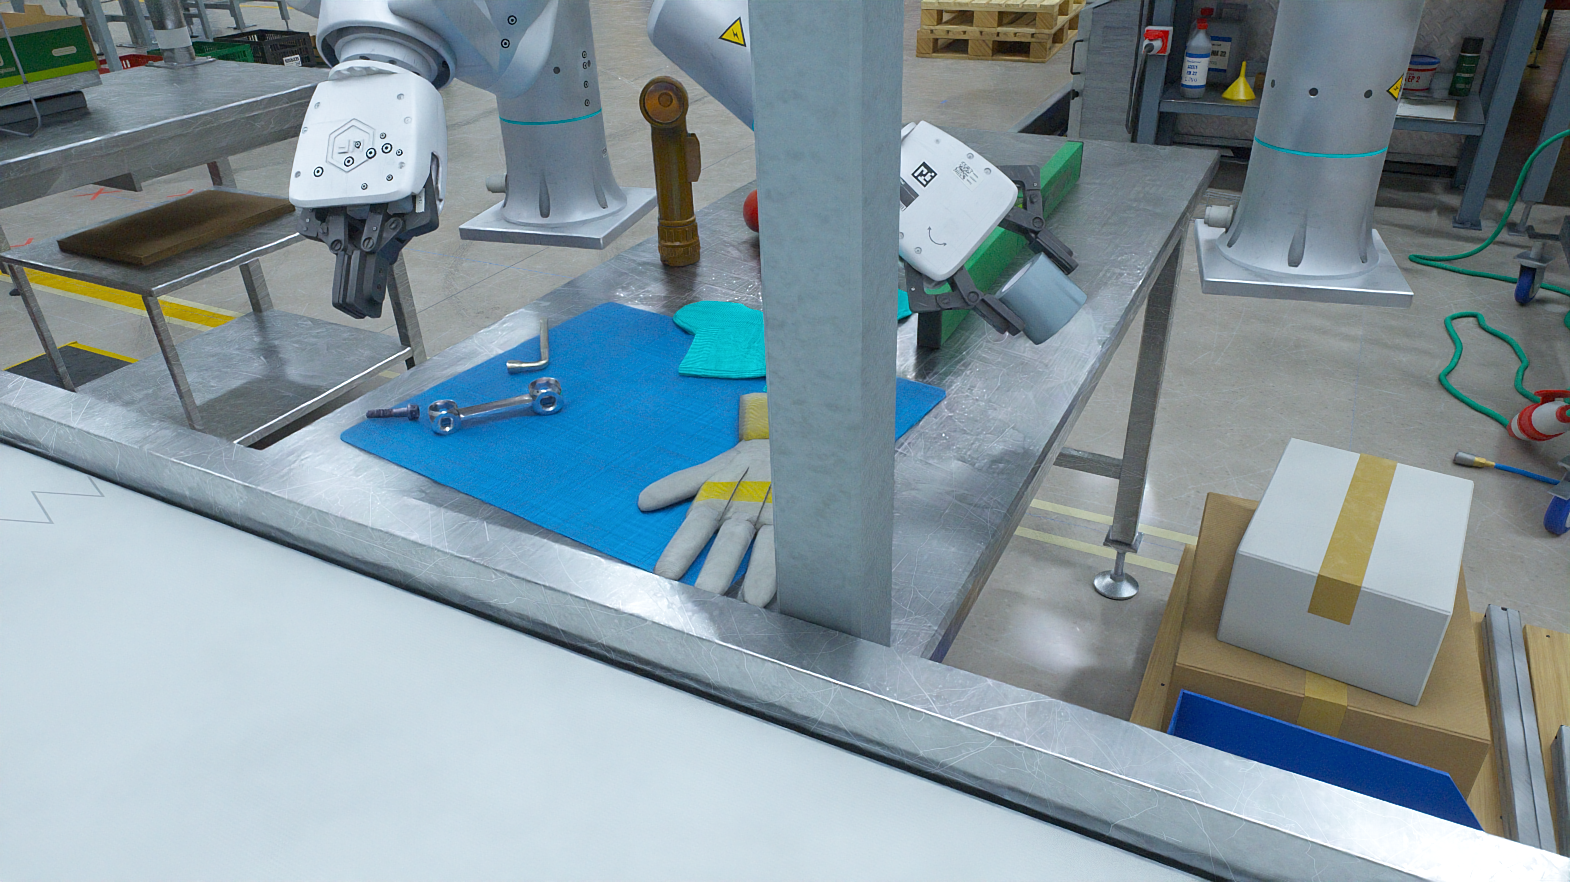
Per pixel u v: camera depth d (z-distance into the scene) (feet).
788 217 1.177
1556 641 5.079
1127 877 1.197
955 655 5.818
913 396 2.915
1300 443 5.005
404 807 1.317
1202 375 8.643
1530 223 11.558
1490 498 6.971
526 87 3.123
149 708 1.484
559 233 4.079
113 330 10.200
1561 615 5.940
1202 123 13.998
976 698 1.315
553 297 3.653
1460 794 3.790
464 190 13.942
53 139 5.963
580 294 3.670
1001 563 6.529
